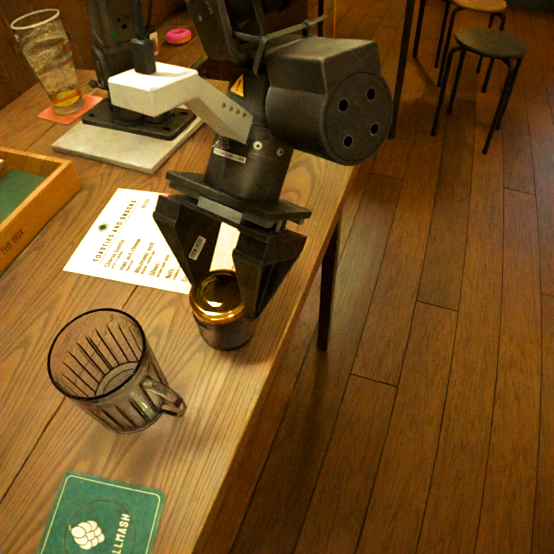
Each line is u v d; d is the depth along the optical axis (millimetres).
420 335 1261
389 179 1705
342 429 1100
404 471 1022
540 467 996
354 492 998
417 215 1573
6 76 1168
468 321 1282
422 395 1145
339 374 1198
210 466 345
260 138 301
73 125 689
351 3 3061
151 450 354
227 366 402
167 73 218
